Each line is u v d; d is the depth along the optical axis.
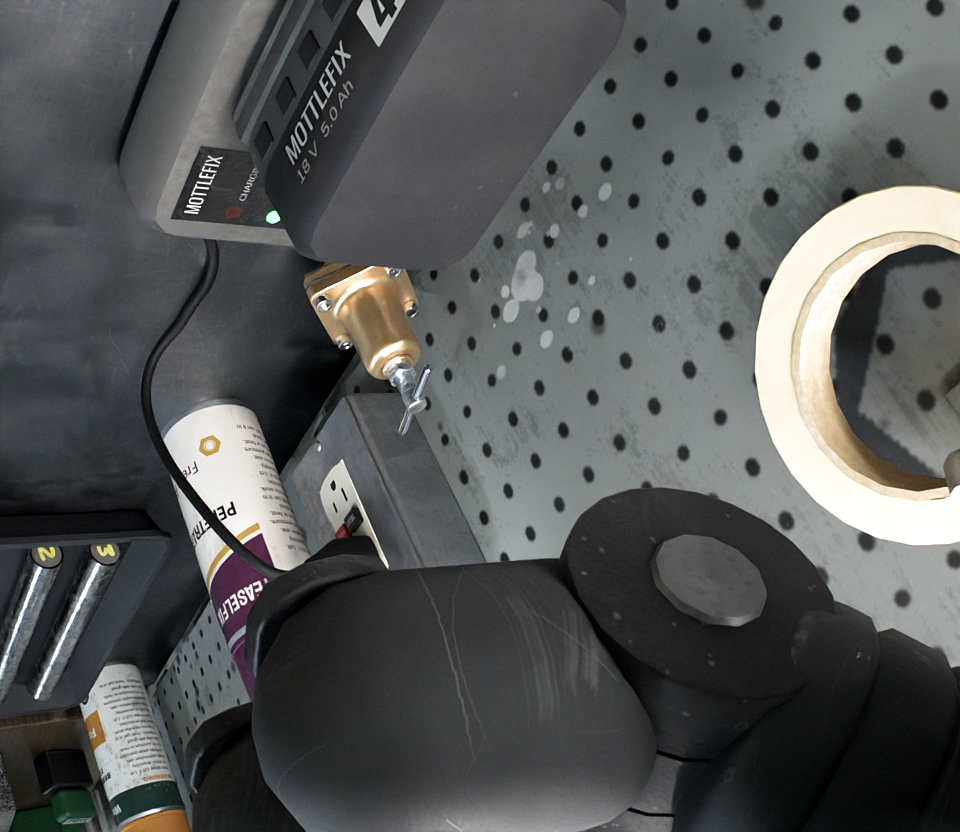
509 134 0.313
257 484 0.566
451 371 0.521
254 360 0.577
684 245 0.397
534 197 0.466
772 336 0.301
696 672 0.054
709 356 0.390
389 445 0.517
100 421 0.557
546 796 0.053
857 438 0.307
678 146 0.397
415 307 0.518
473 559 0.496
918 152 0.312
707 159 0.385
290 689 0.052
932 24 0.302
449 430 0.524
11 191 0.393
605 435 0.436
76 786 0.971
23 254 0.426
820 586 0.063
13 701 0.783
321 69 0.297
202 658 0.798
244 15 0.324
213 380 0.575
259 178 0.395
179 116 0.355
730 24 0.371
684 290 0.398
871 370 0.333
